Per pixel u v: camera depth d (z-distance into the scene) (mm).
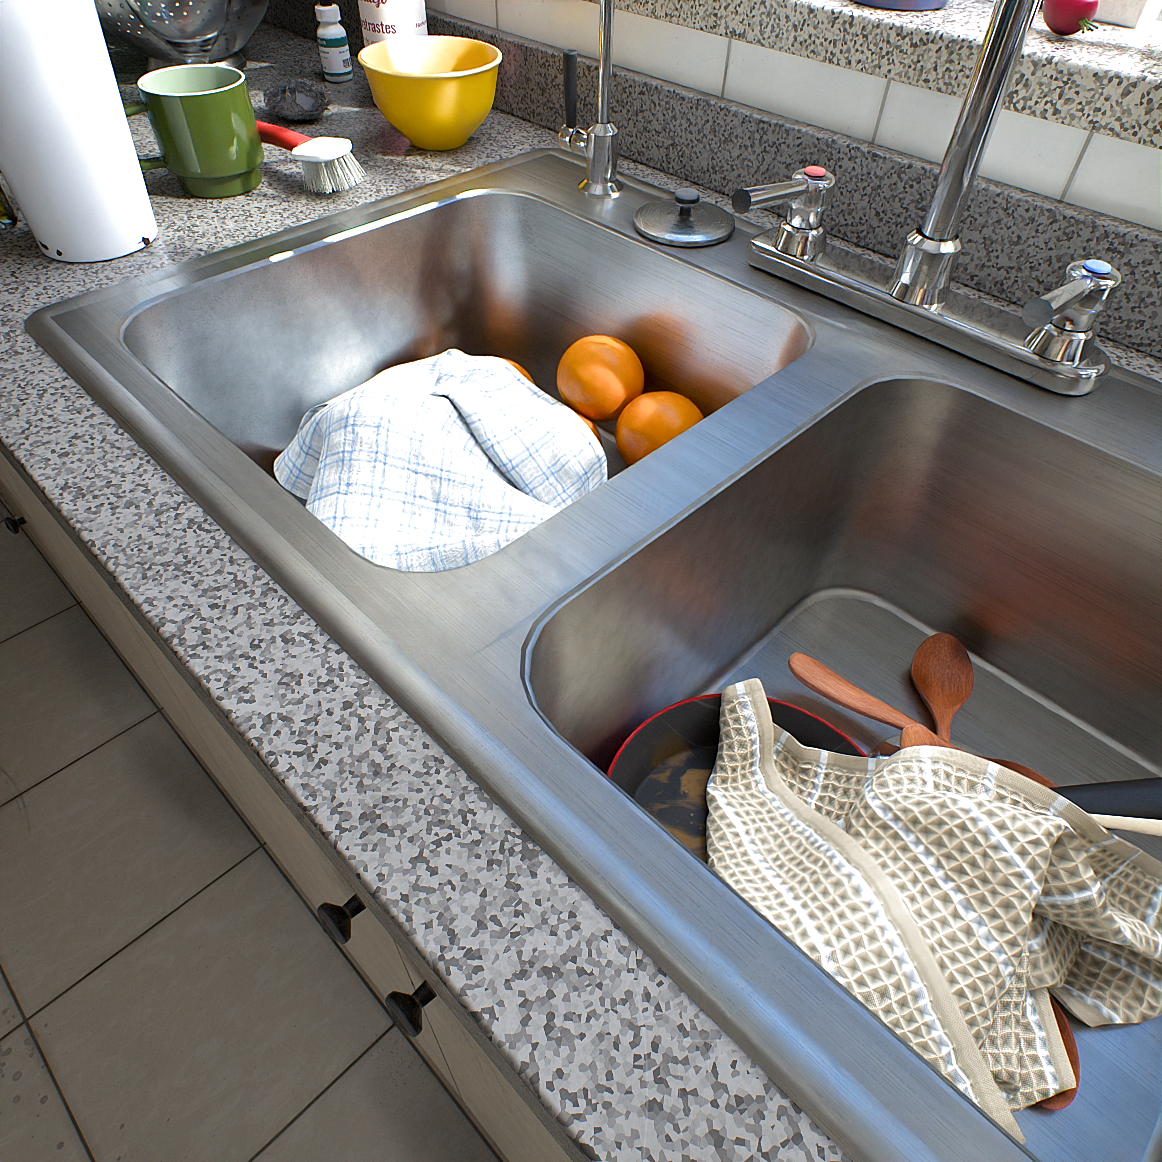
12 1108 993
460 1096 921
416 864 290
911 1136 235
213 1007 1077
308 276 639
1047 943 423
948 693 577
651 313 674
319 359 683
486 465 663
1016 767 530
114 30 860
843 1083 243
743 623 569
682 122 715
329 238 638
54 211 573
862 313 574
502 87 848
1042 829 399
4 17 490
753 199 518
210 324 602
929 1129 236
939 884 412
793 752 516
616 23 730
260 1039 1052
